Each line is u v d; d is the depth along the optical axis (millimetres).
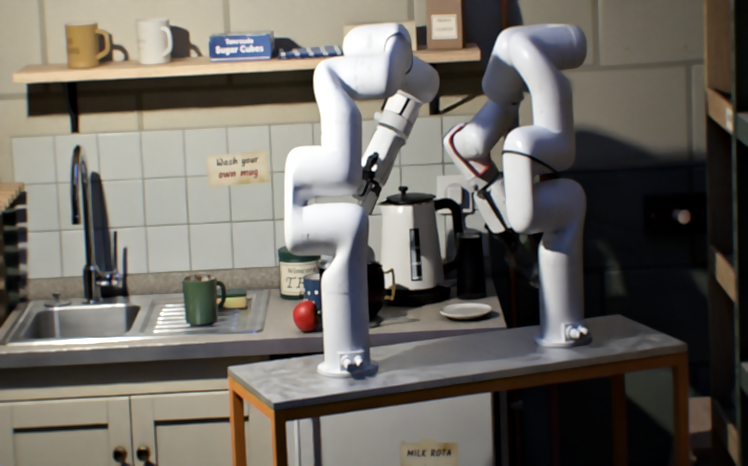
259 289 5379
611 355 4567
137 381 4923
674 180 5389
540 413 5476
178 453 4937
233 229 5391
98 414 4915
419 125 5354
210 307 5051
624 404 4934
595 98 5357
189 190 5375
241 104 5356
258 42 5177
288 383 4464
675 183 5390
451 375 4460
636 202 5396
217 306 5081
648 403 5473
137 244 5395
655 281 5425
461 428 4906
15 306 5430
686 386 4637
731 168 4782
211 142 5358
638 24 5329
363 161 4918
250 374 4553
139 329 5020
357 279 4478
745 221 4095
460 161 5017
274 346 4879
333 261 4485
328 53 5151
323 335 4879
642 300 5433
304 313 4890
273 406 4327
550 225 4613
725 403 4861
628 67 5347
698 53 5340
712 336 4838
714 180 4786
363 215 4472
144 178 5374
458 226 5222
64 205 5380
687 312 5438
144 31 5184
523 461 5494
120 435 4922
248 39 5178
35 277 5407
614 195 5393
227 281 5404
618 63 5343
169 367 4918
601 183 5388
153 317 5169
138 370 4919
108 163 5365
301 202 4492
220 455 4938
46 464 4940
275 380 4493
